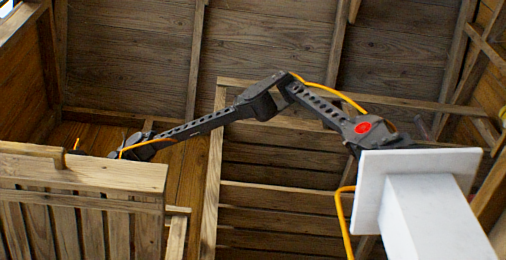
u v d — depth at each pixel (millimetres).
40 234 907
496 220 963
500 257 937
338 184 1805
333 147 1695
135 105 2270
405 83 2299
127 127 2261
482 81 2065
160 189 840
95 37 2176
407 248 614
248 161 1738
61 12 2073
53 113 2168
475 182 1794
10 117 1791
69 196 841
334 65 2190
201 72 2241
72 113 2212
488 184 931
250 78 2259
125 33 2177
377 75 2282
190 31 2188
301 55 2240
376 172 705
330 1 2179
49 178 825
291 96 1165
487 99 2013
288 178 1788
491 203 934
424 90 2313
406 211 643
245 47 2219
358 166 1749
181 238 1100
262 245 1528
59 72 2110
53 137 2127
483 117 1885
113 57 2204
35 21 1930
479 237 601
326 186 1812
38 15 1796
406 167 699
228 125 1639
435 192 671
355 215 762
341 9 2122
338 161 1735
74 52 2190
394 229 670
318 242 1517
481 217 958
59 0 2059
